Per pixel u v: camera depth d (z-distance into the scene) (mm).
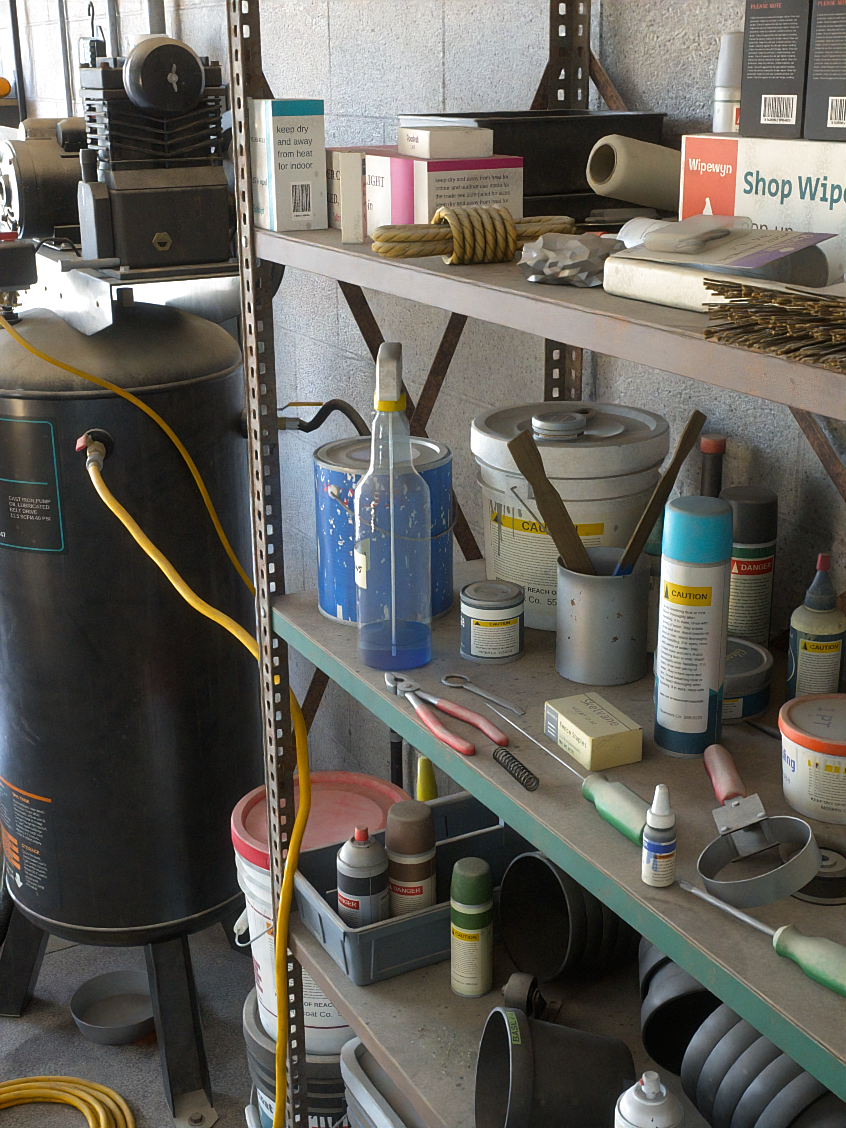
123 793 2601
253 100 1646
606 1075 1513
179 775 2627
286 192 1635
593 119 1650
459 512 1969
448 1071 1693
